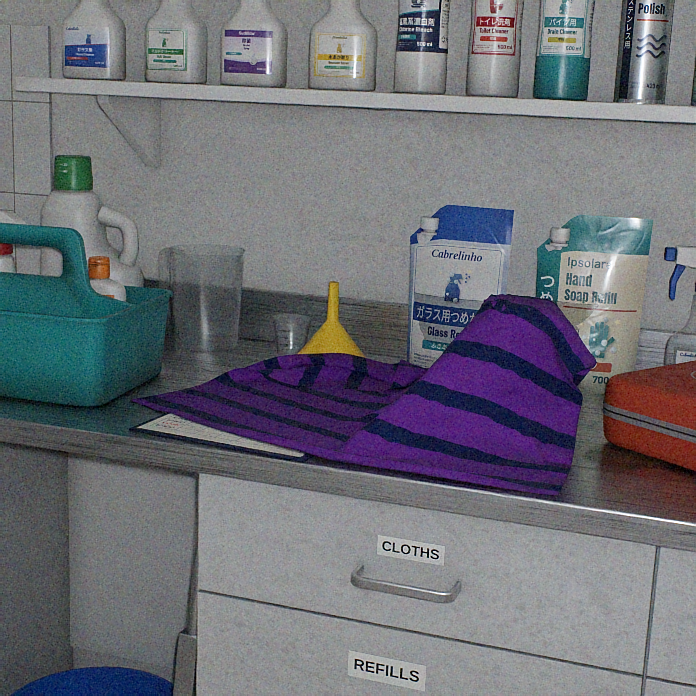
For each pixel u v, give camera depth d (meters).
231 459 1.279
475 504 1.195
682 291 1.624
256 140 1.790
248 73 1.636
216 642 1.357
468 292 1.631
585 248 1.573
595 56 1.601
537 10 1.614
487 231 1.614
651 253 1.628
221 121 1.803
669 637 1.176
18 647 1.928
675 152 1.591
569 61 1.476
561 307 1.588
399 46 1.551
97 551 2.026
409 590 1.220
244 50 1.630
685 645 1.172
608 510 1.151
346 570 1.282
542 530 1.198
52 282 1.506
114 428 1.348
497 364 1.314
